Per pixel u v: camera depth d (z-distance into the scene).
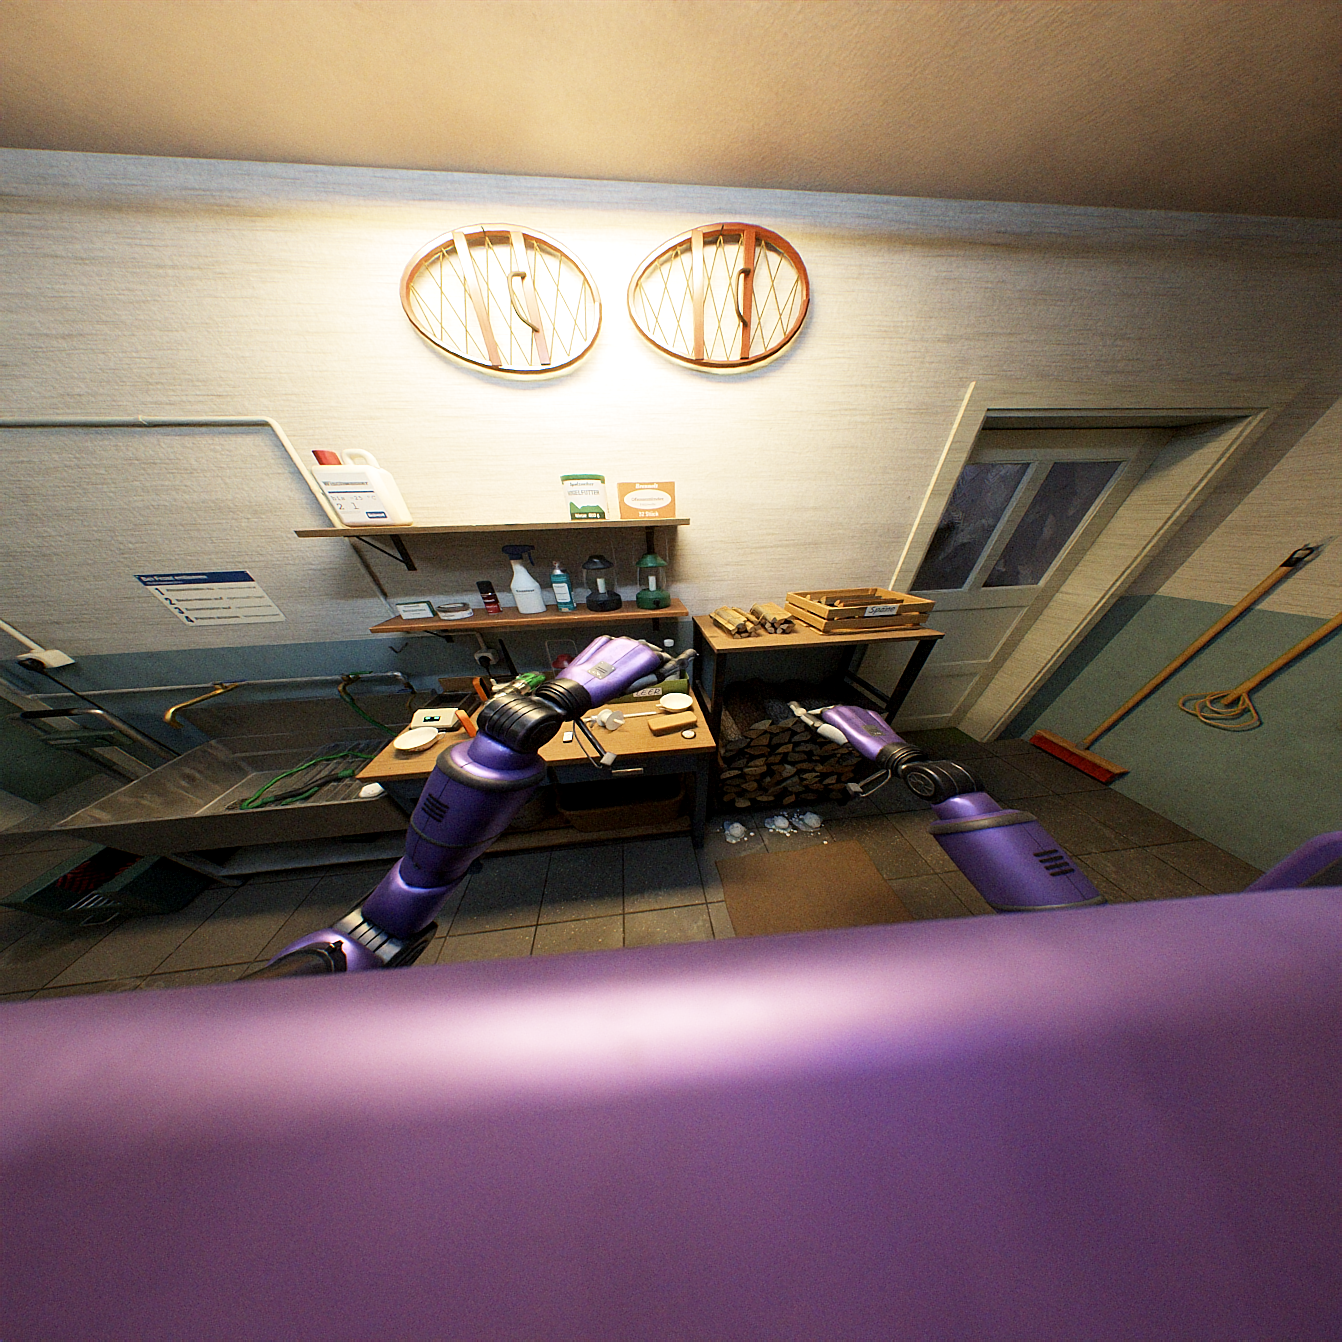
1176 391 0.956
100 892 1.082
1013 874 0.443
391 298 0.703
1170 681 1.418
